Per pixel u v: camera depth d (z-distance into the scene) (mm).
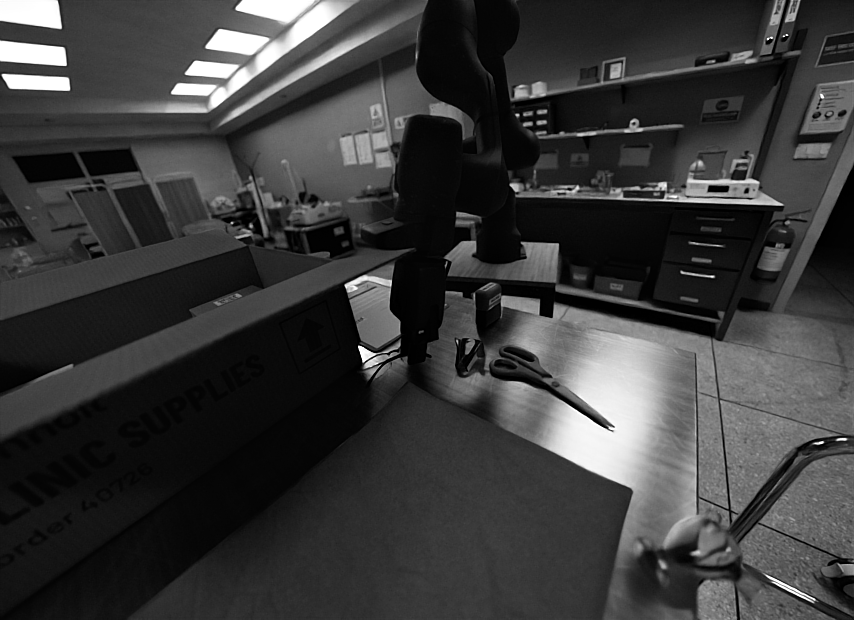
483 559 240
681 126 1764
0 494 208
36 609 223
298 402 432
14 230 4349
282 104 4653
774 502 415
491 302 568
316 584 232
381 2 2433
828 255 2886
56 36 2401
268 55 3397
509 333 563
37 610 223
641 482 284
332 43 3018
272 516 287
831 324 1827
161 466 300
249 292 576
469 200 456
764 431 1211
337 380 486
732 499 991
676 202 1640
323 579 235
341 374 491
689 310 1937
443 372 481
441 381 462
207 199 6445
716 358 1674
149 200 4461
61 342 426
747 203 1456
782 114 1625
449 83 465
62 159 4686
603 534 245
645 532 244
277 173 5670
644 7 1794
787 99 1586
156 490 299
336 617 211
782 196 1772
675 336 1917
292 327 402
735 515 944
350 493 305
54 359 422
